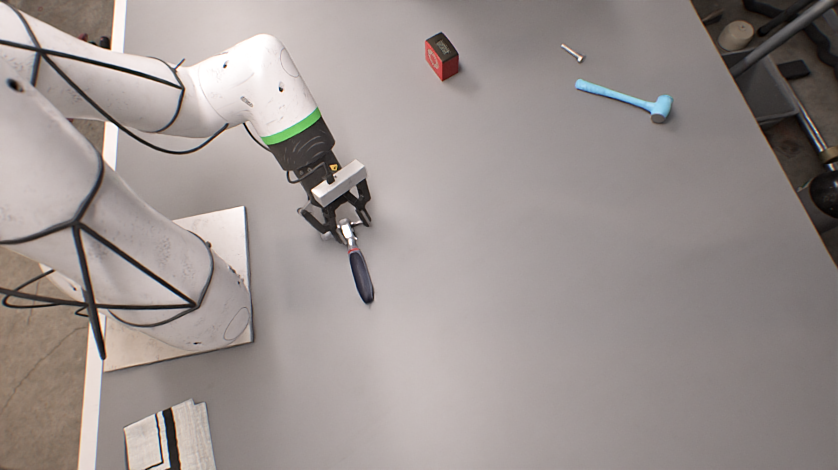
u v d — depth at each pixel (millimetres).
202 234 861
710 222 800
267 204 883
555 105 911
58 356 1600
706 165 839
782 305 742
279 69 637
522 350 749
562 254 801
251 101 643
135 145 958
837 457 661
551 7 1000
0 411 1548
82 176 335
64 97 474
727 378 710
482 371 742
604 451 688
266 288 823
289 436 731
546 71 941
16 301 1688
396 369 754
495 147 888
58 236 340
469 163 880
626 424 698
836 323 725
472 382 738
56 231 332
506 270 799
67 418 1522
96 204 353
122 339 800
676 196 822
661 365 724
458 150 892
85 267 354
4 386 1577
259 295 819
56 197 319
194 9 1085
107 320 815
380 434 721
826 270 756
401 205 860
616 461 682
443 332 770
